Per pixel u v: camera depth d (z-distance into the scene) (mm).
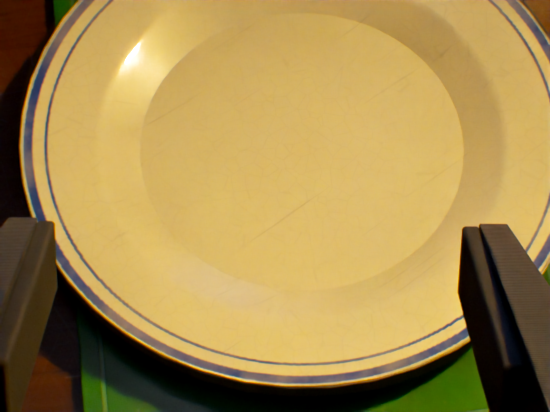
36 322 150
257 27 685
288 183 643
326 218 634
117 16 670
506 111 651
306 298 610
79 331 610
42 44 691
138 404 594
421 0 681
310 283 617
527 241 613
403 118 661
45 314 156
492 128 650
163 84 667
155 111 660
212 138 654
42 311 154
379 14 685
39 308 152
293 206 637
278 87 669
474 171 643
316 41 682
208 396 596
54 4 696
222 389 598
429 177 646
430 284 606
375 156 651
